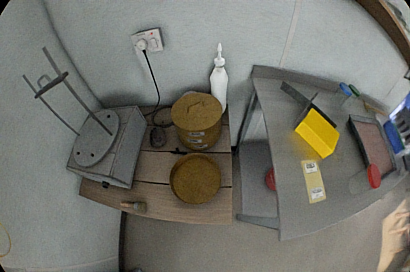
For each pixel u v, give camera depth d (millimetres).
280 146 389
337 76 467
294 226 265
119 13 300
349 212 243
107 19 305
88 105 633
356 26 191
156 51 485
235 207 1021
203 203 493
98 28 326
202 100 546
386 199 650
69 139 497
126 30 375
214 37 436
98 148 435
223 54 503
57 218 323
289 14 298
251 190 901
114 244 724
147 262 770
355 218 737
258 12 323
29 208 169
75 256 327
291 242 803
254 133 1023
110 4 251
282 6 278
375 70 302
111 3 249
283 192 318
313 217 267
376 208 672
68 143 490
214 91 579
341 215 247
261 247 824
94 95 675
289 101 489
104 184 434
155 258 798
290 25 337
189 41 453
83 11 224
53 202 330
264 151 1050
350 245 589
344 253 567
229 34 420
